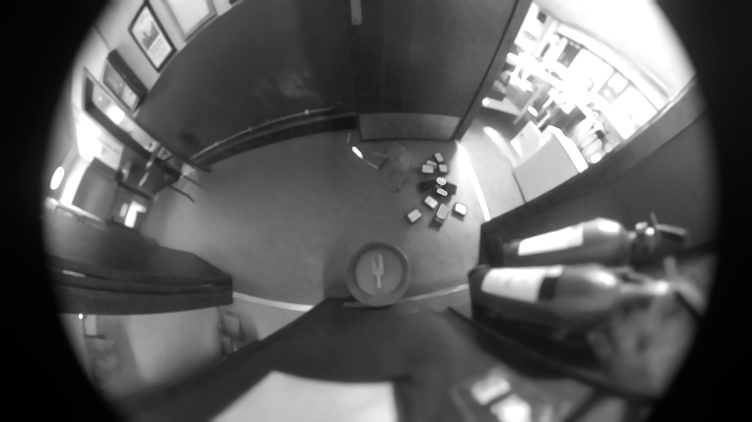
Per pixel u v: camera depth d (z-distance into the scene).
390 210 0.916
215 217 0.856
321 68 0.668
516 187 1.017
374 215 0.902
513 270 0.231
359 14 0.309
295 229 0.854
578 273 0.081
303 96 0.833
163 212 0.816
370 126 0.995
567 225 0.293
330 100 0.920
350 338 0.289
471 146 1.174
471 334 0.225
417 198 0.951
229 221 0.850
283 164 1.060
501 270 0.268
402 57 0.533
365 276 0.618
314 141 1.156
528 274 0.177
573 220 0.267
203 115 0.582
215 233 0.800
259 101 0.744
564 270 0.111
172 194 0.948
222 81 0.456
